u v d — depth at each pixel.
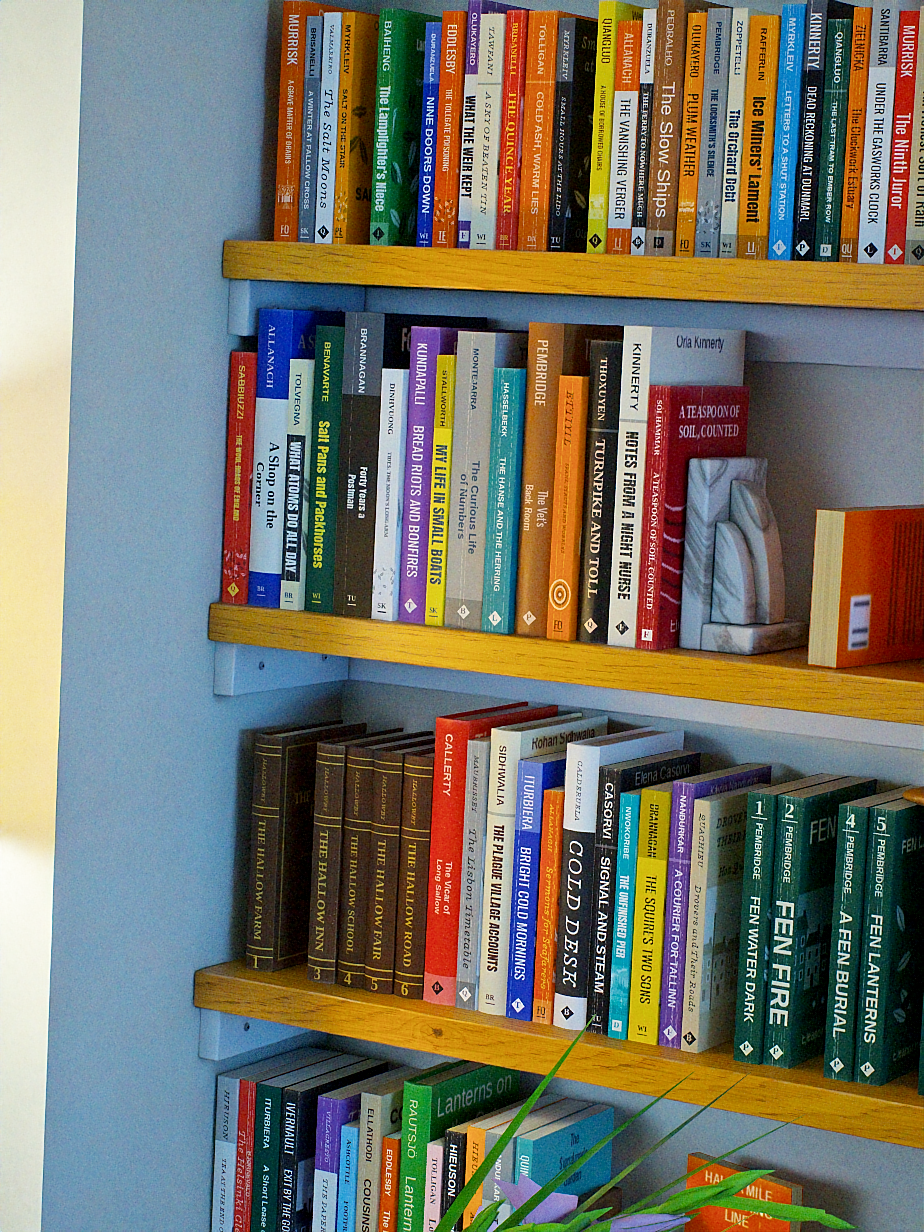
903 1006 2.205
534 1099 1.490
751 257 2.197
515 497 2.283
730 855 2.269
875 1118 2.146
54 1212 2.322
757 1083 2.192
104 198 2.262
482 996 2.349
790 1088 2.179
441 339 2.320
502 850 2.330
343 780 2.406
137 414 2.319
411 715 2.563
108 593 2.309
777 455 2.374
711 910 2.250
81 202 2.239
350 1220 2.427
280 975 2.443
